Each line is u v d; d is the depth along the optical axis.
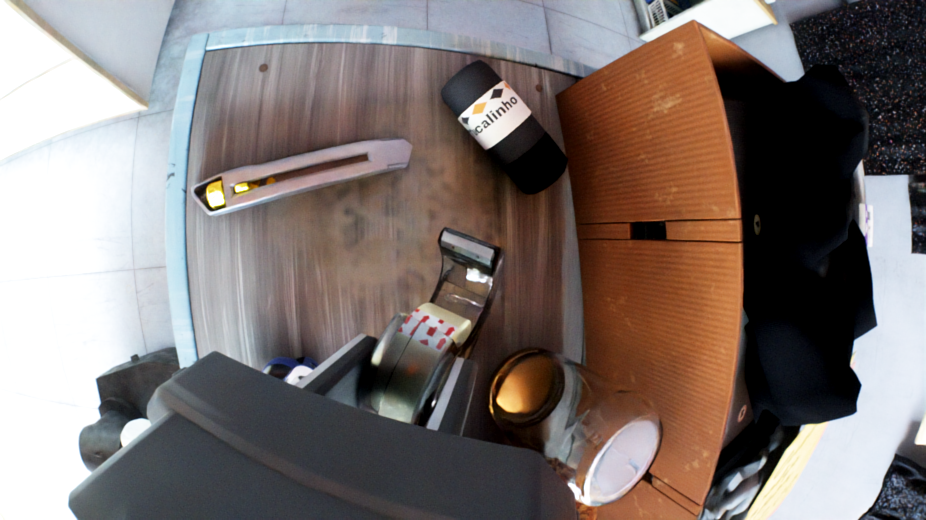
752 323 0.171
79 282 0.593
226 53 0.206
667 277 0.219
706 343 0.190
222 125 0.213
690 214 0.191
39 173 0.486
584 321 0.327
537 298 0.309
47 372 0.519
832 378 0.119
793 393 0.146
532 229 0.303
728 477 0.179
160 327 0.709
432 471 0.059
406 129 0.262
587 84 0.256
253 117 0.221
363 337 0.135
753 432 0.244
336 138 0.245
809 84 0.130
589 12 1.092
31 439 0.429
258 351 0.235
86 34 0.260
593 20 1.099
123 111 0.541
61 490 0.468
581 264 0.318
